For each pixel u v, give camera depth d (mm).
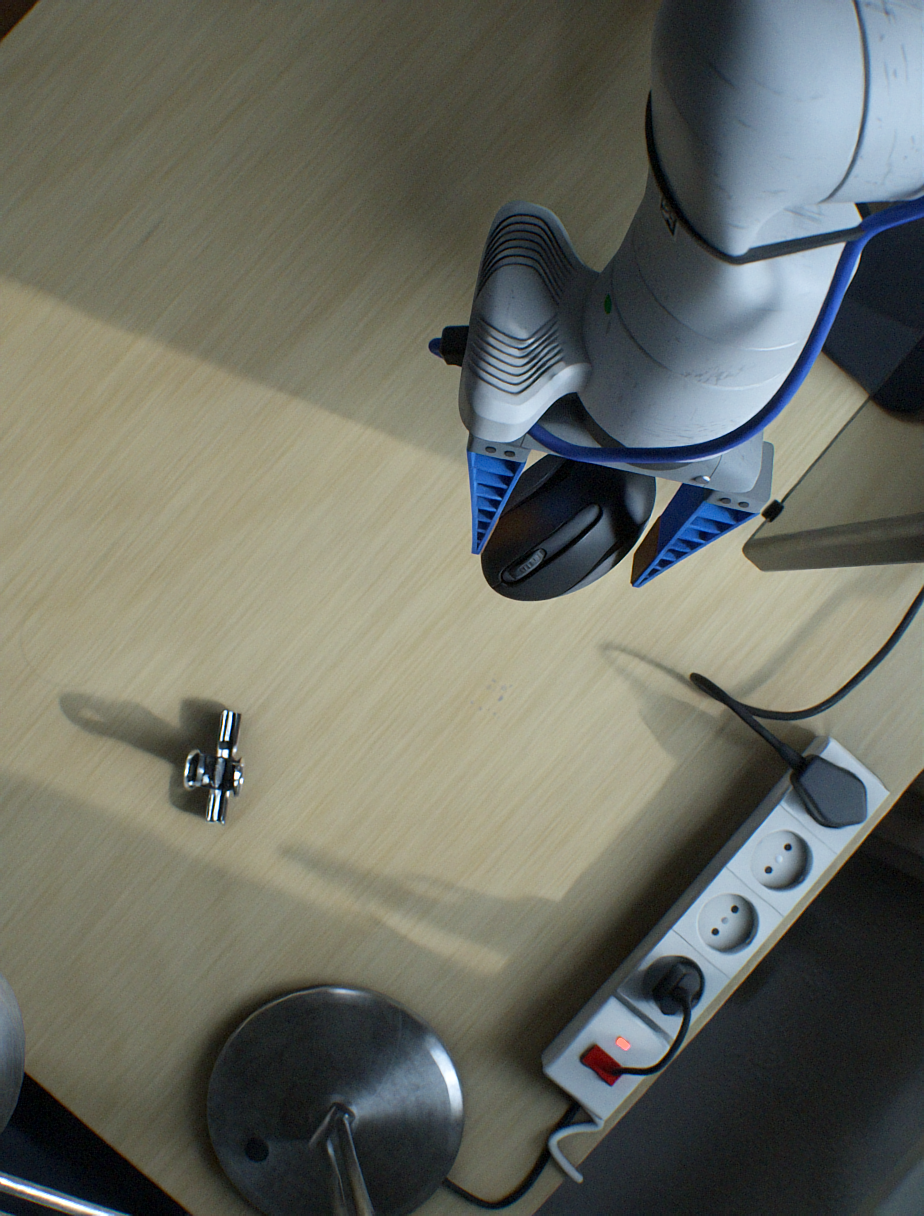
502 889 1005
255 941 1005
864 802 941
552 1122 1002
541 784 1006
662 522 688
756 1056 1381
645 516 716
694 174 393
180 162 1015
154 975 1005
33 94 1016
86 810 1007
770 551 829
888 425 776
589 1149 1002
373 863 1006
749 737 1006
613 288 501
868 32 361
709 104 371
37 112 1016
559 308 533
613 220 1013
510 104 1014
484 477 641
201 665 1008
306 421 1011
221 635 1009
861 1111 1109
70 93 1016
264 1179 983
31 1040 1004
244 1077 985
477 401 518
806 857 975
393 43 1015
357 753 1007
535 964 1004
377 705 1007
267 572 1009
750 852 965
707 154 381
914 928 1286
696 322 466
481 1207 1001
